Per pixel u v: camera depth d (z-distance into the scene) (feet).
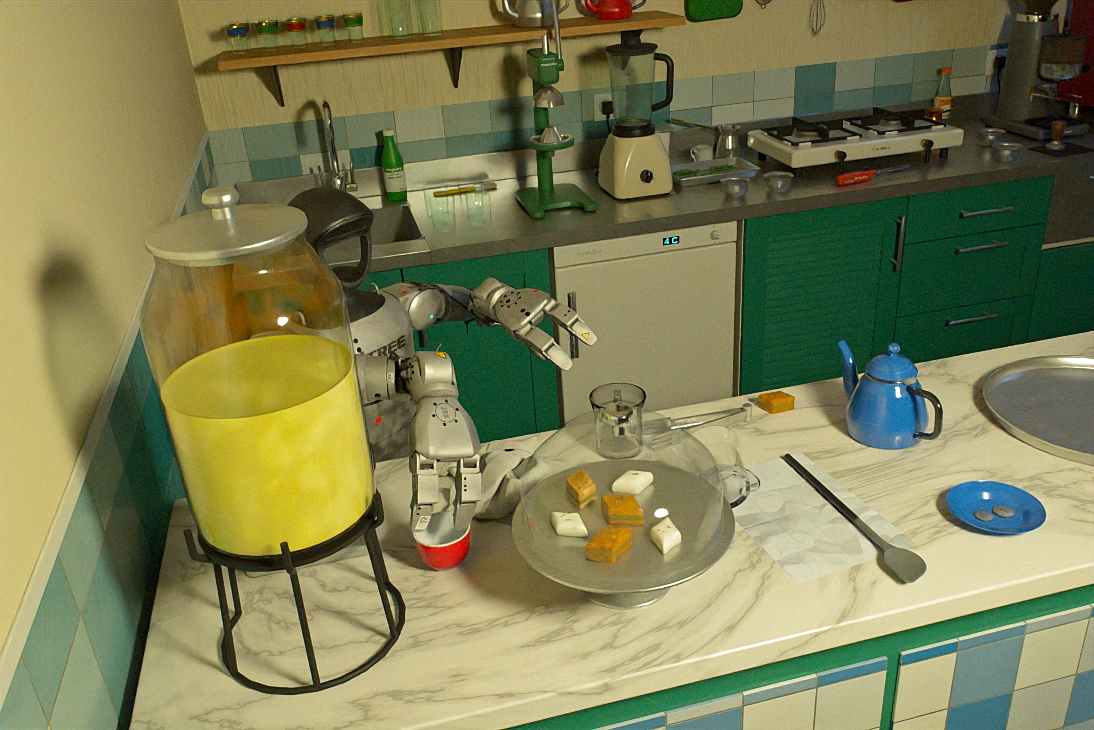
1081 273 10.030
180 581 4.017
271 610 3.809
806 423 4.877
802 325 9.387
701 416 4.889
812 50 10.288
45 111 3.783
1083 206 9.641
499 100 9.661
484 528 4.224
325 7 8.895
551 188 9.178
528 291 4.886
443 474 4.590
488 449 4.676
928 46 10.614
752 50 10.117
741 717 3.770
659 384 9.297
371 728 3.221
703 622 3.588
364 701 3.334
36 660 2.752
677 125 10.253
